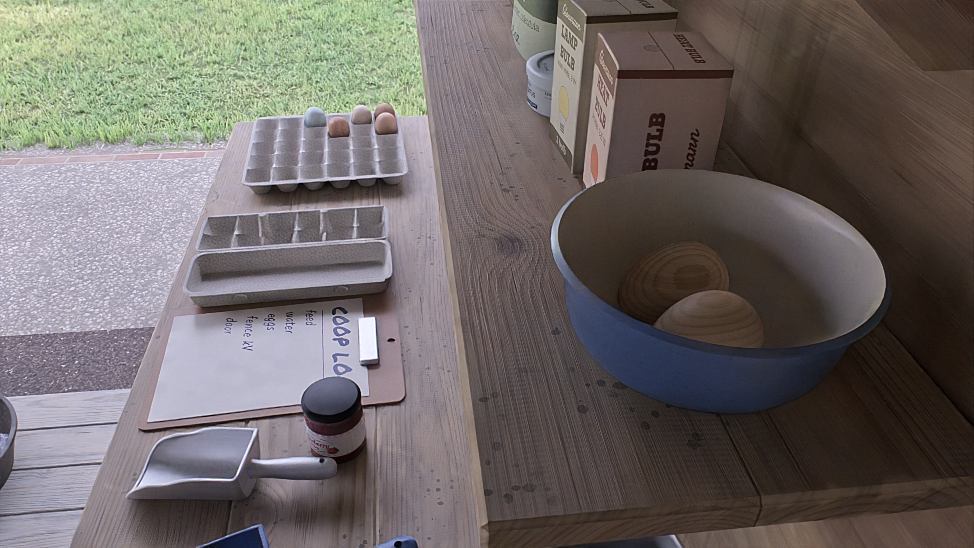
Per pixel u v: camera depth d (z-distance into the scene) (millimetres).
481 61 717
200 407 881
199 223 1227
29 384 2130
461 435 857
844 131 427
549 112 604
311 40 4587
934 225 358
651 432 328
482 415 335
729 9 566
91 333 2318
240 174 1370
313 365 943
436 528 754
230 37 4659
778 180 506
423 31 790
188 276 1044
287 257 1114
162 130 3545
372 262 1134
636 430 329
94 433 1977
